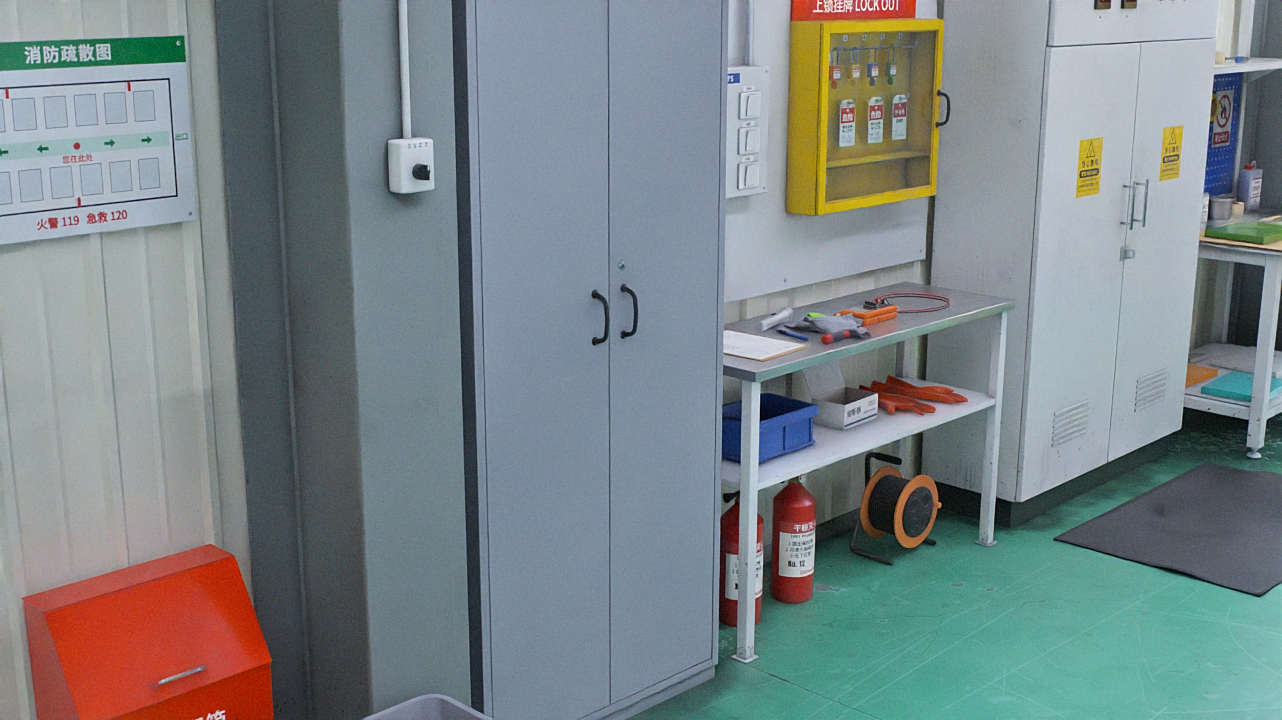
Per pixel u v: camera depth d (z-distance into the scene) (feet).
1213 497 17.630
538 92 10.485
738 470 13.483
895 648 13.710
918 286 16.224
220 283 10.628
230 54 10.166
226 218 10.571
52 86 9.443
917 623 14.242
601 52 10.843
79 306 9.904
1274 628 14.101
